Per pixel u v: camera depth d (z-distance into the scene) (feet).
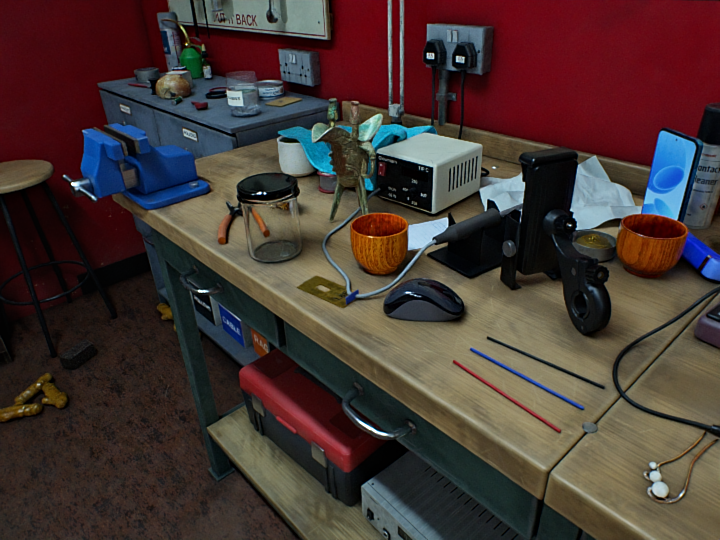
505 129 3.659
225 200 3.252
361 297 2.231
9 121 6.567
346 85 4.684
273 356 4.525
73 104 6.972
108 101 6.046
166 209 3.165
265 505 4.734
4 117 6.518
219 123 4.331
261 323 2.920
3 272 7.107
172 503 4.786
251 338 6.292
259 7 5.039
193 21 5.825
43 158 6.957
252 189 2.385
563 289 2.057
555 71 3.253
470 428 1.651
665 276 2.316
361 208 2.853
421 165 2.826
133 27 7.132
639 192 3.076
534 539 1.918
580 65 3.129
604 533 1.393
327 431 3.789
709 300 2.154
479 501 2.011
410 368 1.859
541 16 3.195
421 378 1.813
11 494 4.929
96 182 3.038
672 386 1.734
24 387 6.203
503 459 1.588
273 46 5.263
